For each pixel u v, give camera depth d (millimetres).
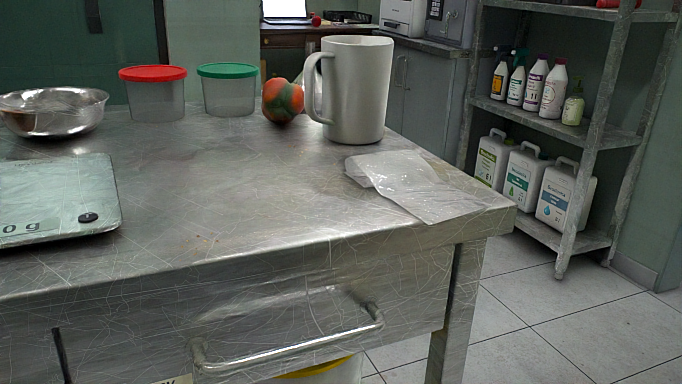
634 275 2061
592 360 1624
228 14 1888
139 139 756
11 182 552
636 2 1797
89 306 427
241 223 524
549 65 2330
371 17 3687
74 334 461
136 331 486
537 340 1703
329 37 782
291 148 746
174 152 711
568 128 1976
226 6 1874
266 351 509
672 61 1816
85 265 441
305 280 546
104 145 726
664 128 1875
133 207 548
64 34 1762
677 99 1818
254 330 544
